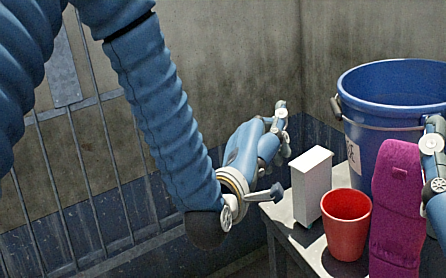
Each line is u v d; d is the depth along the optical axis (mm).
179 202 519
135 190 1548
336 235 701
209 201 521
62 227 1452
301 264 783
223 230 544
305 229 828
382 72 861
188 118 481
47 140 1335
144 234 1337
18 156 1306
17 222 1369
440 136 430
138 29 416
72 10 1251
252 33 1584
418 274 615
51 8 303
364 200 731
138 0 408
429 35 1059
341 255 719
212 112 1606
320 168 799
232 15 1519
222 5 1487
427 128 451
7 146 257
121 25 401
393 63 849
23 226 1383
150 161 1541
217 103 1605
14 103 263
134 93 445
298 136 1868
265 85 1690
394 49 1192
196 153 495
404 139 652
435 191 393
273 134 707
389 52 1215
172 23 1417
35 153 1329
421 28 1079
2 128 257
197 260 1804
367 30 1286
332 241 718
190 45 1474
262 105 1714
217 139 1657
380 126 667
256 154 671
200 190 510
